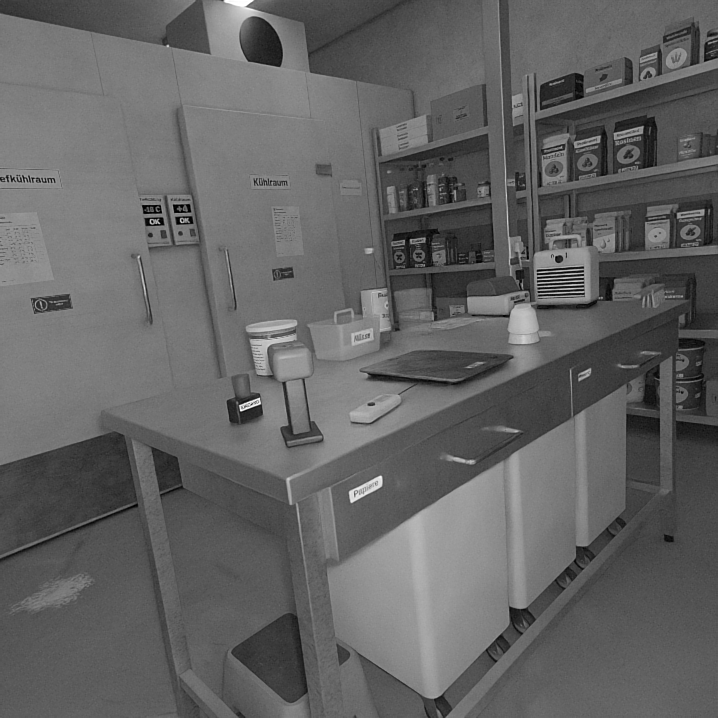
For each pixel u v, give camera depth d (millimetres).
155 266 2906
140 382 2807
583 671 1486
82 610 2011
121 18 3866
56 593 2140
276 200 3301
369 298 1651
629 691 1412
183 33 3577
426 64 4054
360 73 4515
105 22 3903
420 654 1291
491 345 1468
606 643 1575
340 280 3700
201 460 911
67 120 2504
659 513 2224
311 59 4878
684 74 2537
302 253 3462
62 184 2505
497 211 2192
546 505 1619
